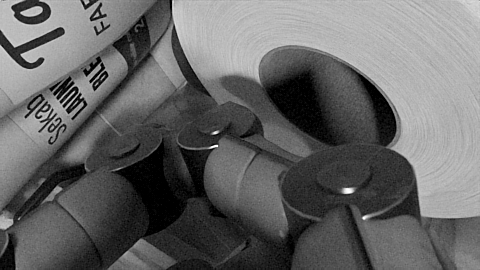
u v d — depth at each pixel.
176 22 0.133
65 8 0.141
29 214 0.073
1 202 0.270
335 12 0.092
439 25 0.080
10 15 0.129
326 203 0.054
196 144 0.081
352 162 0.060
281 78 0.140
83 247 0.073
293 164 0.064
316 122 0.144
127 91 0.448
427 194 0.129
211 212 0.087
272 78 0.136
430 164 0.116
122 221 0.078
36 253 0.069
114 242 0.078
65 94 0.266
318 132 0.142
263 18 0.107
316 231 0.051
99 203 0.077
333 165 0.060
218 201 0.076
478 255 0.361
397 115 0.108
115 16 0.161
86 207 0.075
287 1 0.098
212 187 0.077
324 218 0.052
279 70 0.138
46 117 0.262
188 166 0.084
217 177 0.075
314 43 0.104
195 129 0.087
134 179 0.082
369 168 0.057
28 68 0.144
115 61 0.293
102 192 0.078
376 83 0.103
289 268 0.108
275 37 0.111
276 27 0.107
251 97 0.144
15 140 0.250
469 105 0.091
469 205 0.121
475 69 0.083
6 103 0.149
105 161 0.085
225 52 0.130
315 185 0.058
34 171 0.285
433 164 0.115
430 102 0.097
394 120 0.130
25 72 0.144
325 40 0.101
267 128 0.155
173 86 0.490
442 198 0.126
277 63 0.136
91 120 0.426
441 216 0.134
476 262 0.372
